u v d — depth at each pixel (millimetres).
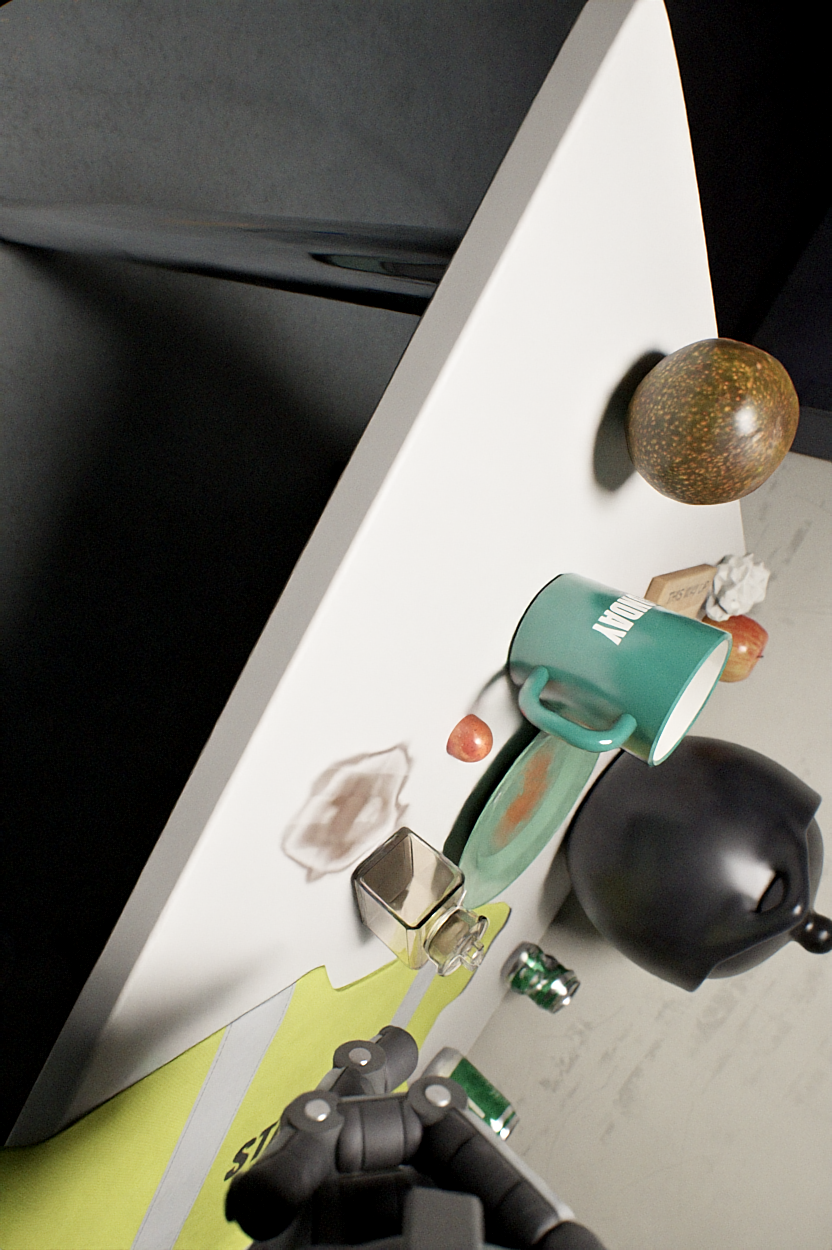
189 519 982
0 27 566
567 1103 850
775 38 1493
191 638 1097
